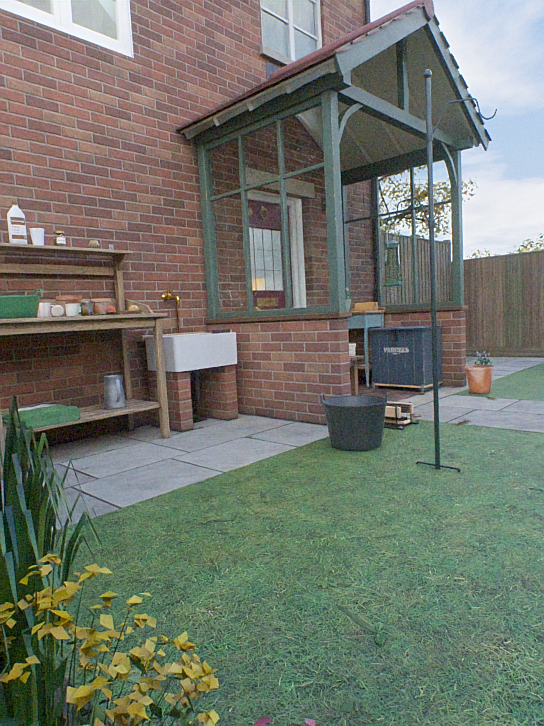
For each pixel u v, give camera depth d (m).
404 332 4.821
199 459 2.915
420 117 4.728
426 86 2.353
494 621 1.282
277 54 4.928
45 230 3.398
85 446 3.381
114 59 3.734
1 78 3.181
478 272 7.763
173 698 0.557
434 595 1.412
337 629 1.284
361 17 6.027
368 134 5.190
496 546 1.678
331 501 2.158
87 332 3.628
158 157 4.026
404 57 4.027
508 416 3.599
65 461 3.035
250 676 1.133
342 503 2.129
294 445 3.117
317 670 1.140
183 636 0.681
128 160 3.835
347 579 1.521
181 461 2.914
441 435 3.168
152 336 3.894
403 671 1.122
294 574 1.567
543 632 1.229
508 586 1.437
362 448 2.903
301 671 1.140
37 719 0.754
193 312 4.311
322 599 1.422
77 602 1.475
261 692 1.083
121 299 3.715
